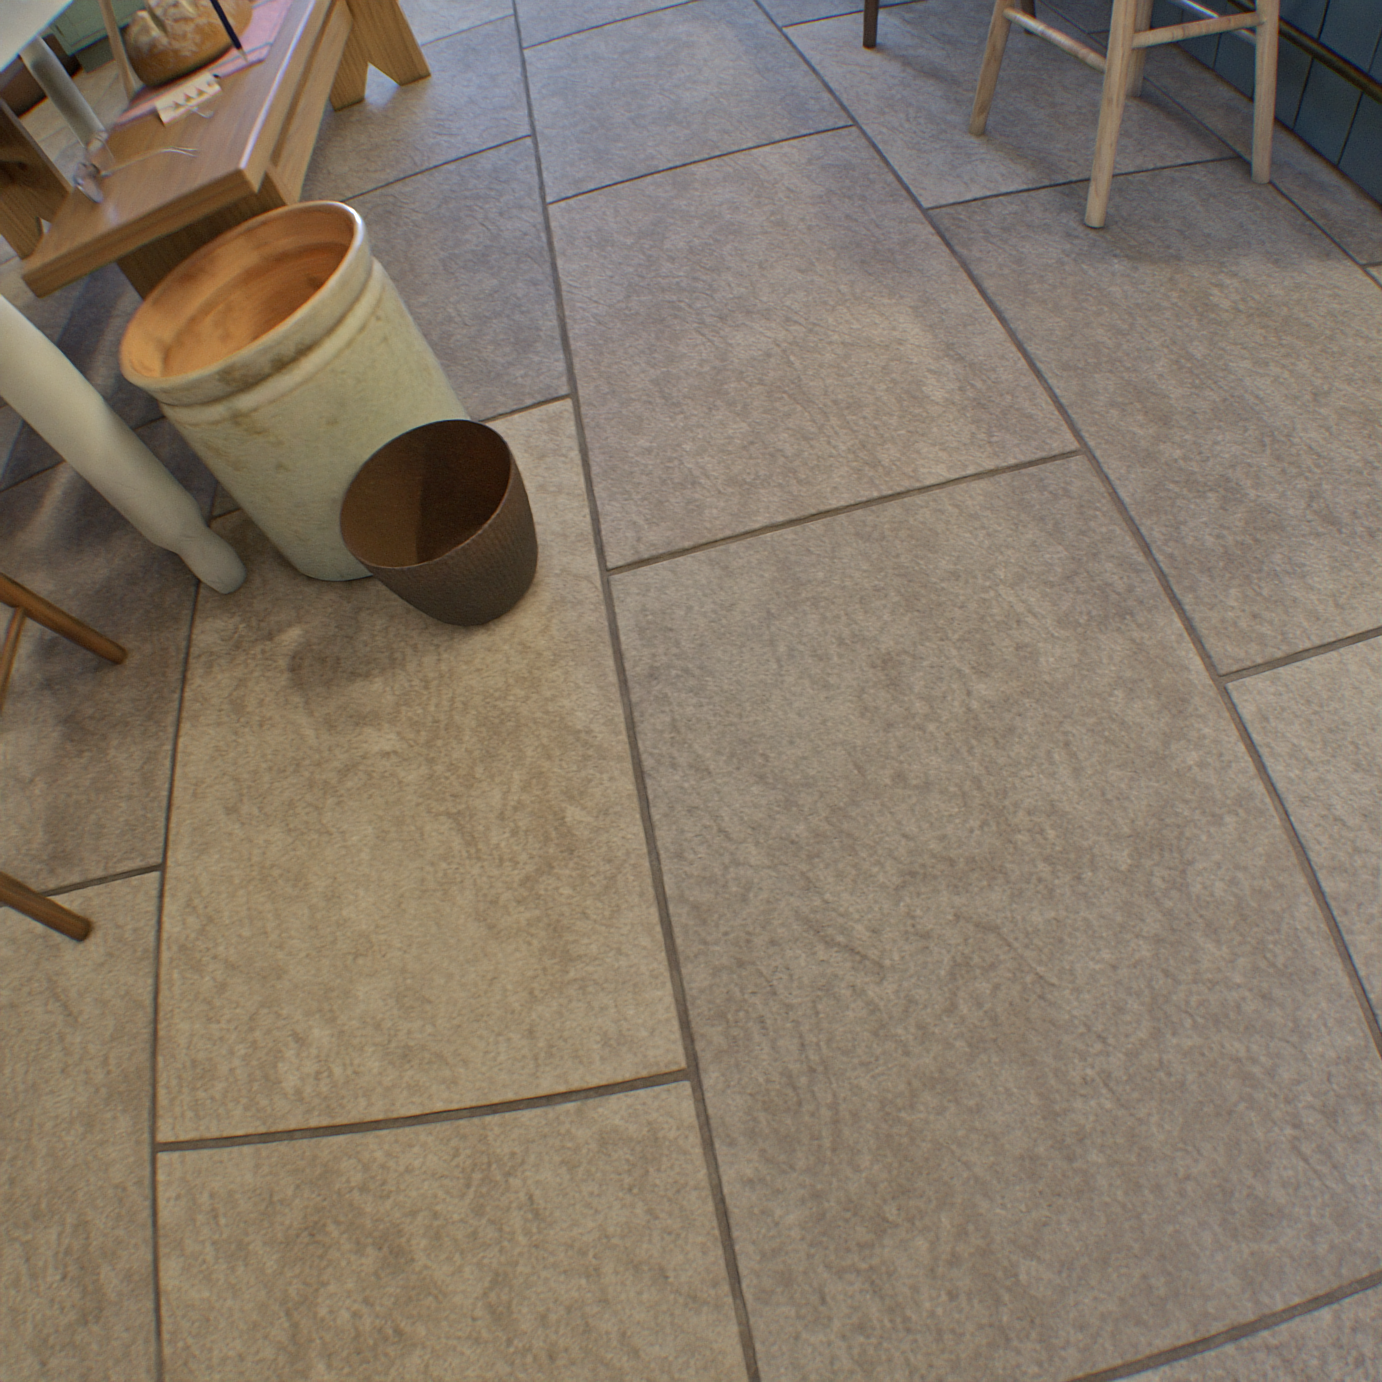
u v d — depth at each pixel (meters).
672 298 1.185
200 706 0.997
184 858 0.896
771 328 1.113
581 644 0.925
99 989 0.836
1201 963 0.649
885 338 1.064
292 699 0.971
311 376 0.800
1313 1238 0.527
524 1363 0.599
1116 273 1.054
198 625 1.066
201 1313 0.652
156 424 1.330
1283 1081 0.589
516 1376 0.595
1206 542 0.835
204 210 0.763
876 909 0.732
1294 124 1.127
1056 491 0.902
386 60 1.796
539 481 1.055
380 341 0.850
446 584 0.852
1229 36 1.178
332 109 1.890
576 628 0.936
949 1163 0.620
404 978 0.783
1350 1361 0.476
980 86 1.200
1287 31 0.975
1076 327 1.016
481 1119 0.707
